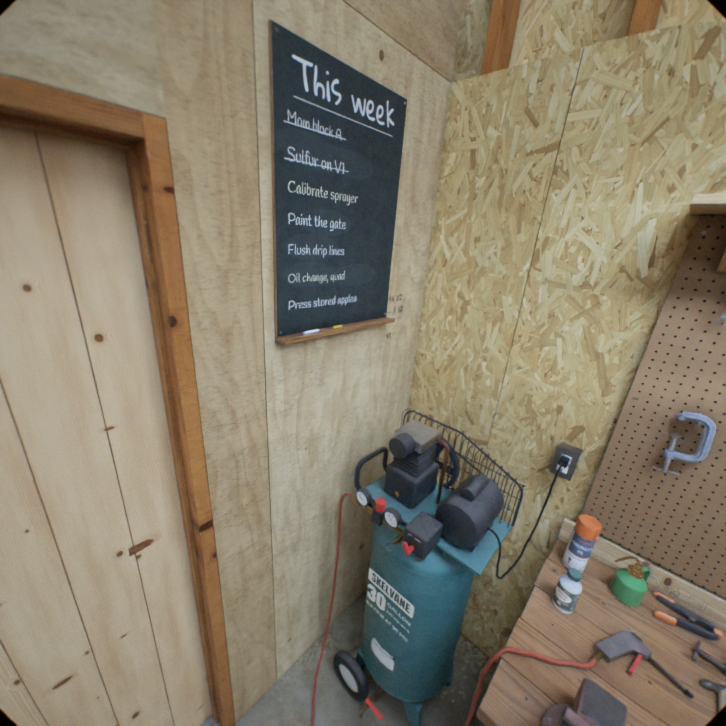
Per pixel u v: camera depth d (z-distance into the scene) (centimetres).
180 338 77.8
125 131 60.5
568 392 116.6
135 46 58.6
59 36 52.0
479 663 165.2
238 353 90.3
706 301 88.0
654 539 107.0
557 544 124.6
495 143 115.4
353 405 134.2
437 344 148.2
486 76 113.0
